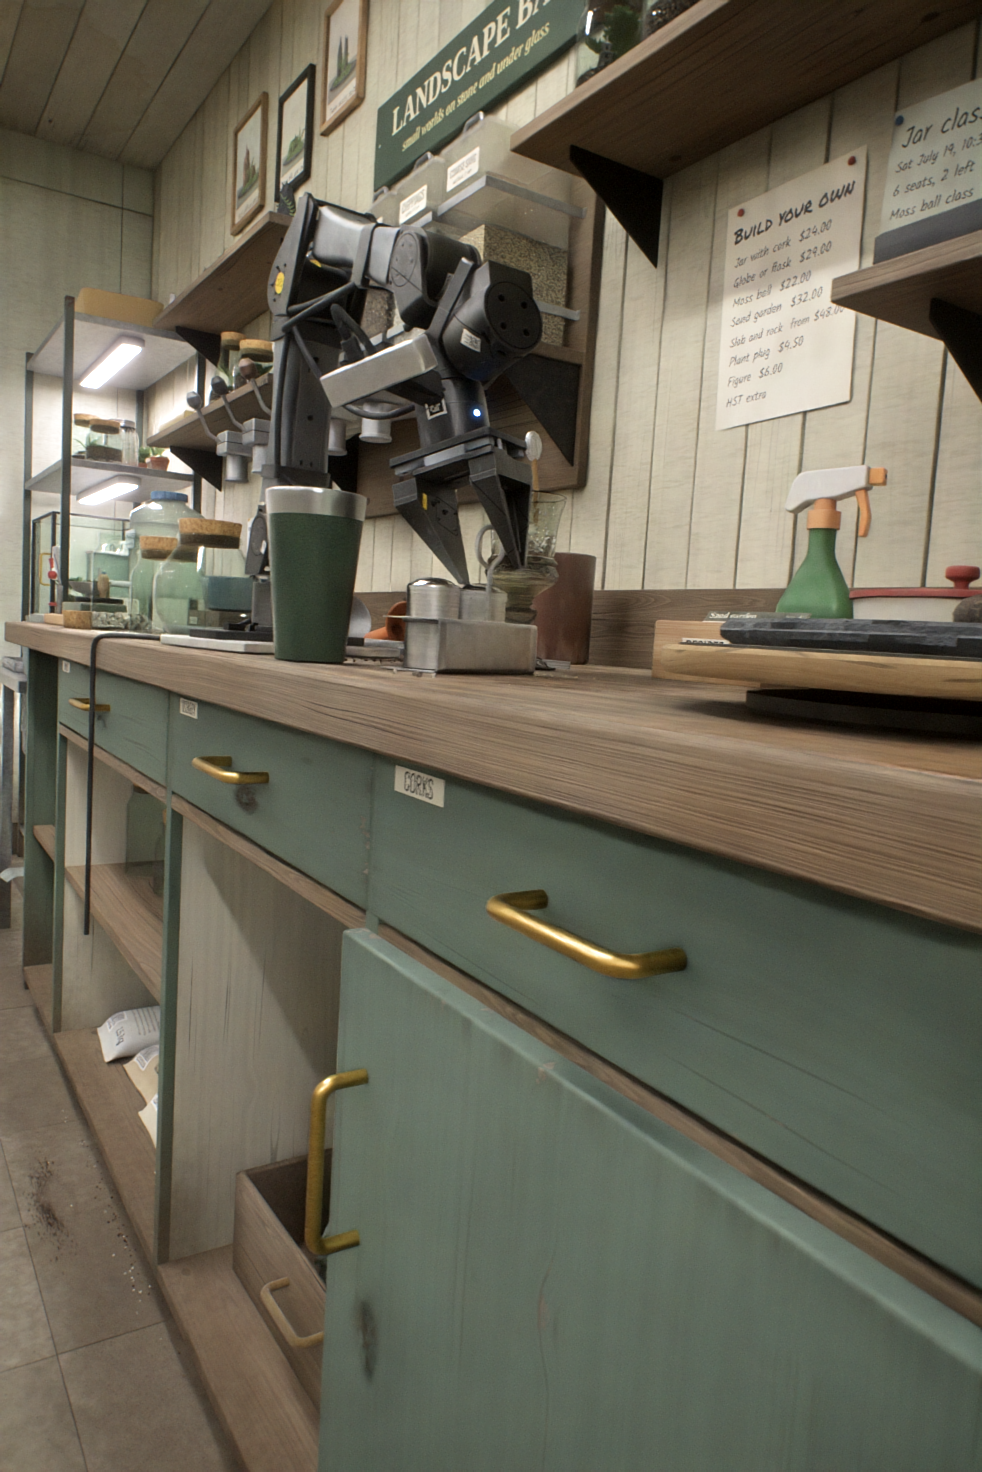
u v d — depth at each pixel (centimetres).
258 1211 119.4
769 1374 39.1
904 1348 34.1
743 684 94.7
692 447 134.6
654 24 114.5
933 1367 33.2
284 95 258.5
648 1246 45.1
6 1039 216.1
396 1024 66.1
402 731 60.1
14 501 365.3
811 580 102.0
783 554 121.3
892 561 108.5
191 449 301.2
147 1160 151.4
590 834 51.9
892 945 36.8
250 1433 101.7
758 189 124.7
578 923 52.8
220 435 195.4
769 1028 41.7
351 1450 72.0
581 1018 52.5
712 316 131.4
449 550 88.2
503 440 83.7
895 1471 34.4
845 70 110.3
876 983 37.3
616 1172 47.0
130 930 156.2
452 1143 59.9
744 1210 40.2
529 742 48.7
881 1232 37.9
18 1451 111.0
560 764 46.6
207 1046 127.7
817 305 116.8
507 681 75.8
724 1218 41.1
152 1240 132.1
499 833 59.3
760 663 46.0
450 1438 60.1
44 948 231.6
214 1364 110.8
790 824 35.1
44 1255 144.8
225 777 91.0
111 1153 152.7
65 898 193.3
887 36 103.8
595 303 150.8
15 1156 170.4
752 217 125.3
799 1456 37.9
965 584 86.6
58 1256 144.7
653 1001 47.8
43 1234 149.6
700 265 133.4
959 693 40.8
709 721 47.2
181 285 347.3
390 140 206.5
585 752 45.0
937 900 30.3
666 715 49.5
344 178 231.4
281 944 131.6
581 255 151.5
